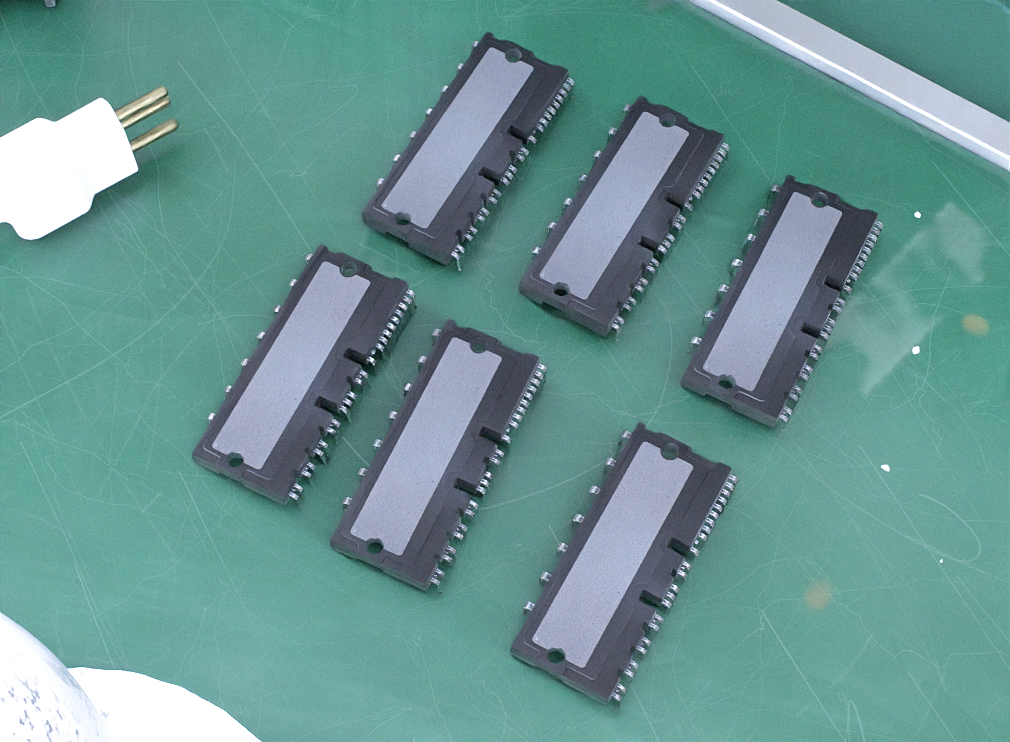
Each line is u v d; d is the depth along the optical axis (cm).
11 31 56.3
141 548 49.1
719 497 48.5
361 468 49.0
